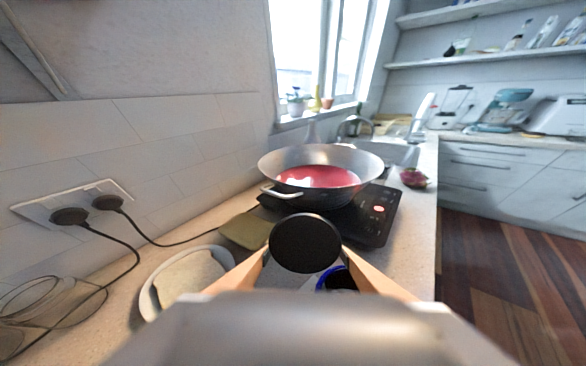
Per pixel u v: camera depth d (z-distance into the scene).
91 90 0.267
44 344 0.258
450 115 1.290
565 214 1.178
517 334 0.805
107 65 0.270
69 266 0.324
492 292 0.969
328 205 0.419
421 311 0.052
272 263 0.365
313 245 0.144
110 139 0.300
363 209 0.436
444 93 1.500
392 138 1.200
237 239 0.368
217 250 0.385
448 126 1.316
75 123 0.263
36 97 0.233
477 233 1.352
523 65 1.203
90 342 0.258
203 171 0.470
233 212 0.525
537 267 1.089
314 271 0.134
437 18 1.173
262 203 0.479
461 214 1.554
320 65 0.883
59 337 0.265
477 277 1.047
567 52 1.015
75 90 0.255
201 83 0.387
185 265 0.345
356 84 1.351
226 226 0.407
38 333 0.270
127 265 0.373
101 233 0.325
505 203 1.324
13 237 0.259
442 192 1.526
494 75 1.298
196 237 0.435
